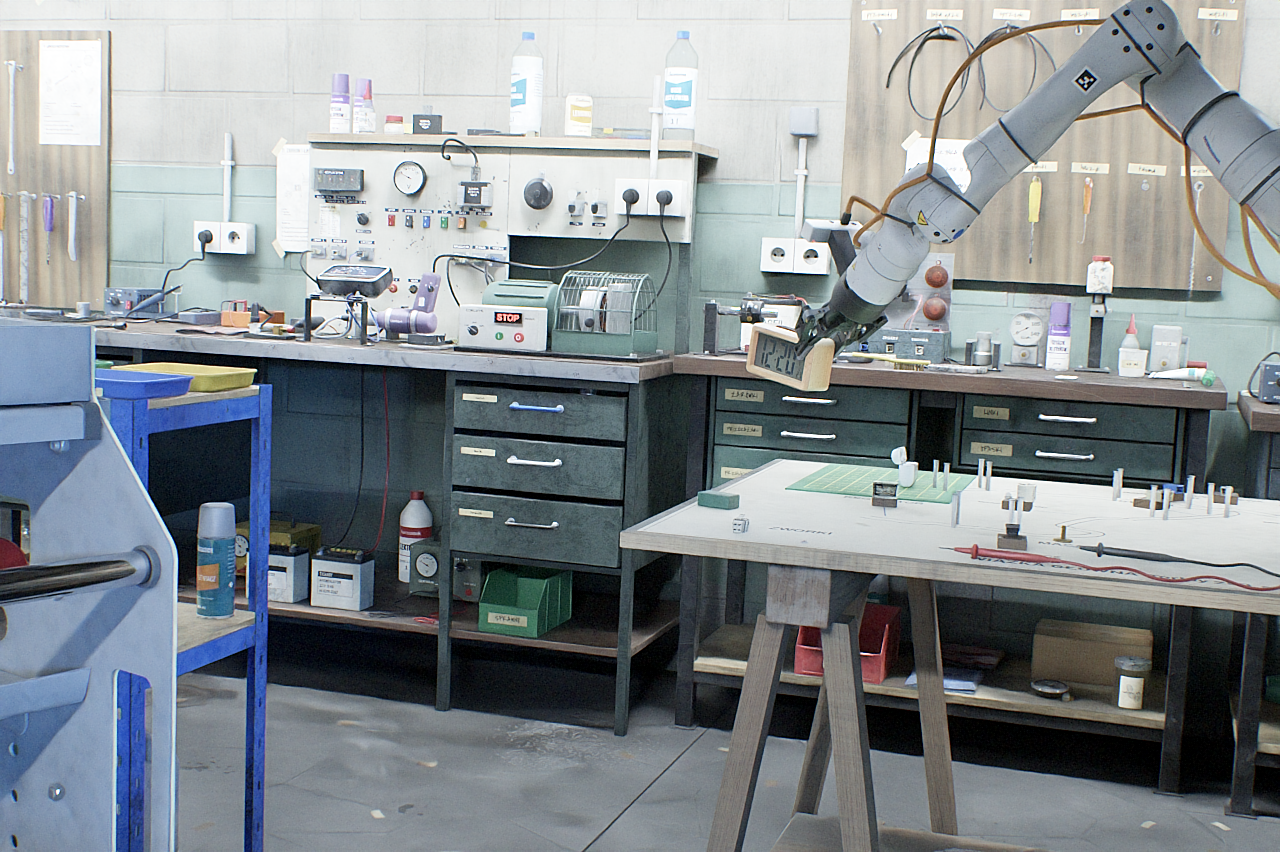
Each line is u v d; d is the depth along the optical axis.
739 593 4.170
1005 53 3.884
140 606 1.280
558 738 3.671
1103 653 3.722
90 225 4.718
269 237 4.562
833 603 1.763
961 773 3.549
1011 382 3.442
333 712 3.794
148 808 2.654
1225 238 3.772
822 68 4.039
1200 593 1.599
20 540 4.464
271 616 4.676
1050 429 3.458
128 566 1.240
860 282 2.149
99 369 2.631
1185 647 3.432
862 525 1.896
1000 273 3.936
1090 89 1.952
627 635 3.678
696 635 3.781
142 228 4.686
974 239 3.948
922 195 2.032
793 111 4.038
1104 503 2.170
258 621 2.800
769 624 1.797
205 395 2.595
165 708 1.269
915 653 2.358
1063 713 3.526
